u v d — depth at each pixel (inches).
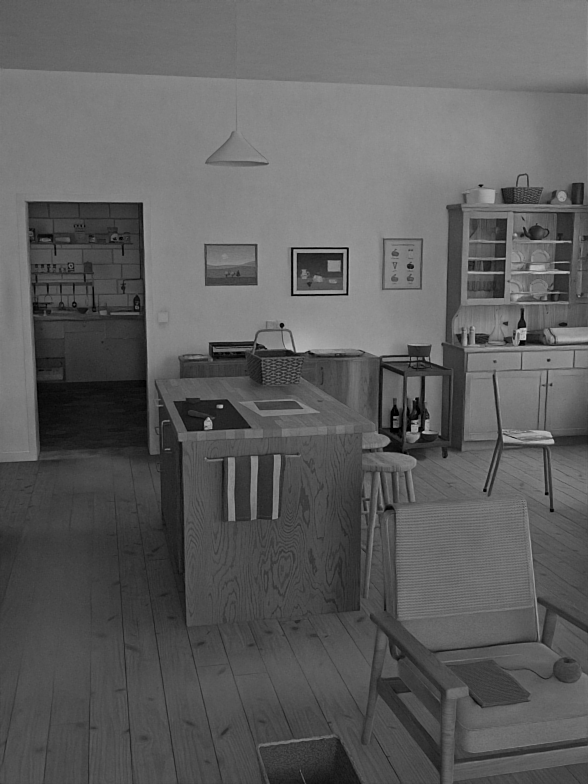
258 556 154.52
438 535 113.01
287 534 155.07
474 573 113.46
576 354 289.40
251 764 112.86
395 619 108.39
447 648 112.04
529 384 287.59
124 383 416.48
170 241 273.11
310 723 122.61
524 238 298.25
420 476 255.48
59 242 413.73
